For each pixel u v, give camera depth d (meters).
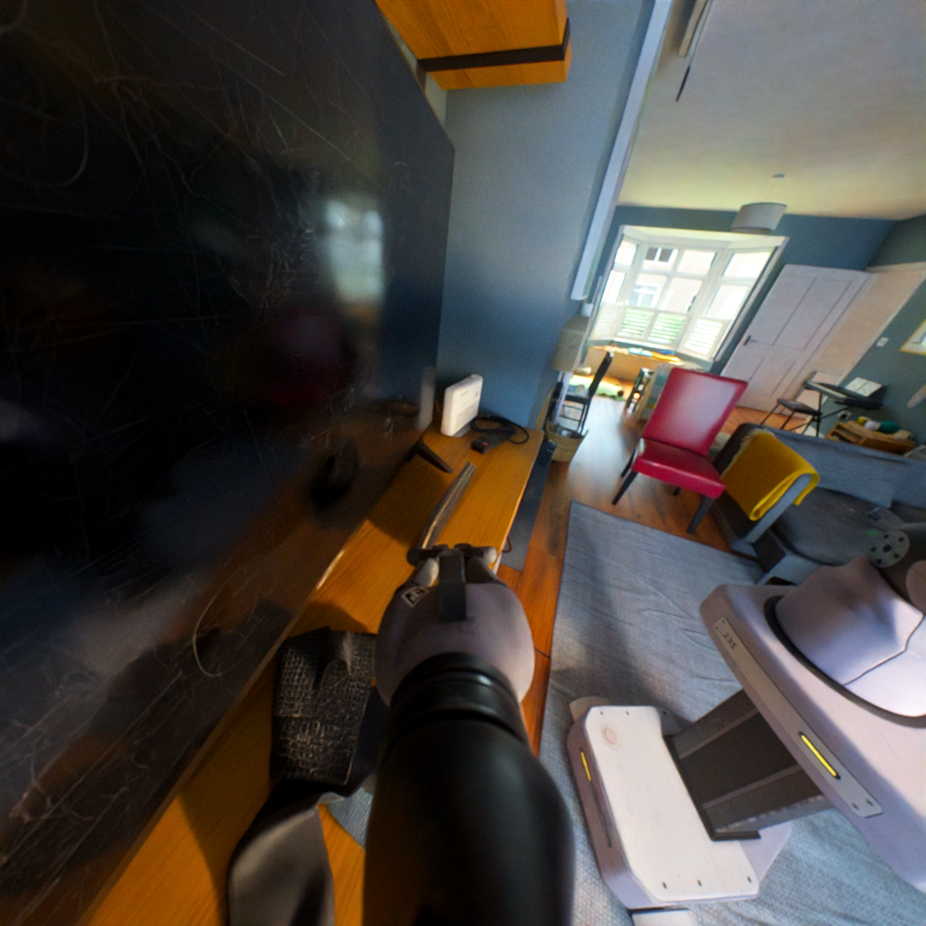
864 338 4.199
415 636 0.147
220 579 0.217
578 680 1.176
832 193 3.181
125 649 0.164
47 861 0.149
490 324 0.924
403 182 0.361
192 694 0.214
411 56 0.597
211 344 0.174
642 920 0.685
